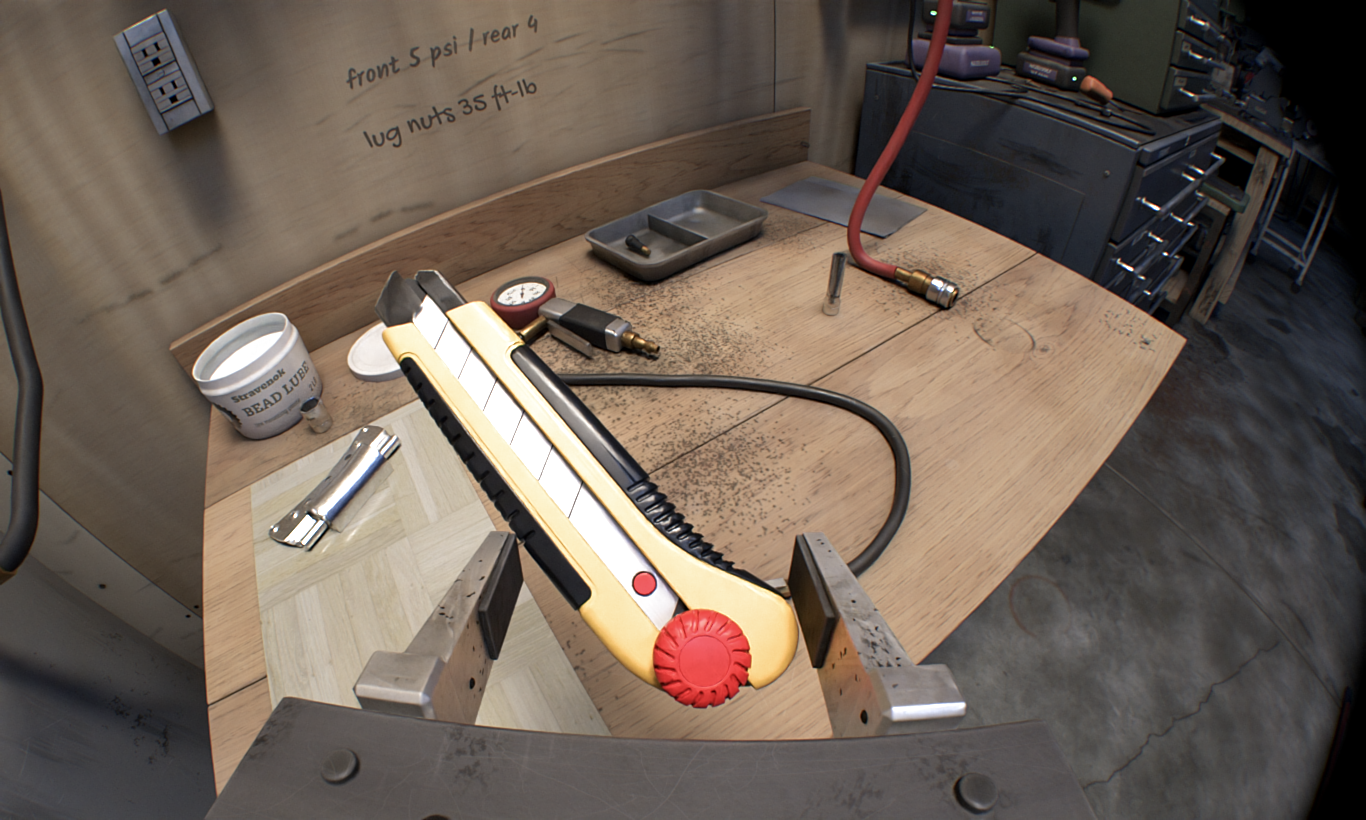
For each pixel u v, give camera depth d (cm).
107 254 43.0
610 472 14.1
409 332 15.9
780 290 51.9
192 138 41.1
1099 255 51.1
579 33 52.1
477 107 53.2
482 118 54.3
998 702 85.2
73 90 31.8
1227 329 135.2
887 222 58.9
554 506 14.1
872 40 68.2
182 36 33.6
